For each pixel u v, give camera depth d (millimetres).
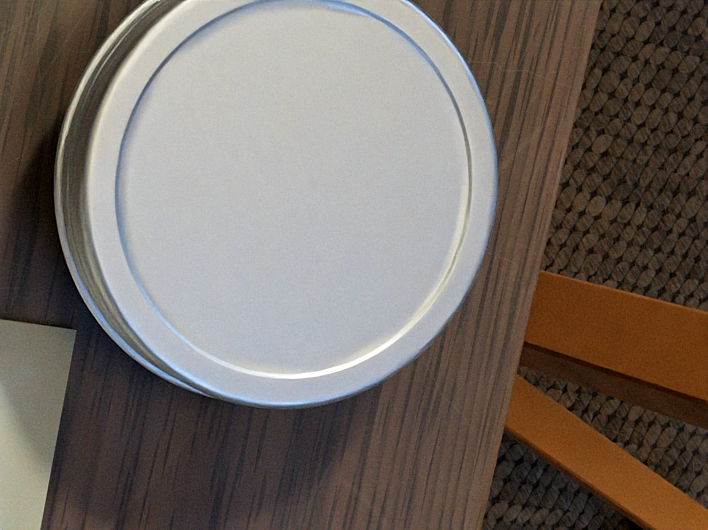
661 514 1115
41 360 308
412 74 300
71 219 288
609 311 694
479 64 334
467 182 306
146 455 319
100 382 314
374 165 300
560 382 1234
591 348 689
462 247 307
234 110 289
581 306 711
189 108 286
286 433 328
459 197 306
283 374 298
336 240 299
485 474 345
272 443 327
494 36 335
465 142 305
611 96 1224
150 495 320
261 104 291
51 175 306
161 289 288
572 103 343
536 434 1075
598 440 1092
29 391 308
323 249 298
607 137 1226
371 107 298
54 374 309
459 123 305
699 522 1126
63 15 304
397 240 303
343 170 298
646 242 1247
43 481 310
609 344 681
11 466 308
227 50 288
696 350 638
